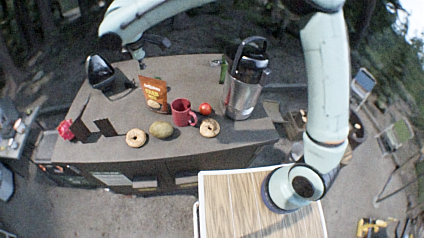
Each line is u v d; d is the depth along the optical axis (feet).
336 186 4.312
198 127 2.093
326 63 0.577
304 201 1.006
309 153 0.877
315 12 0.491
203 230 1.173
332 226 3.211
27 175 2.920
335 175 0.831
